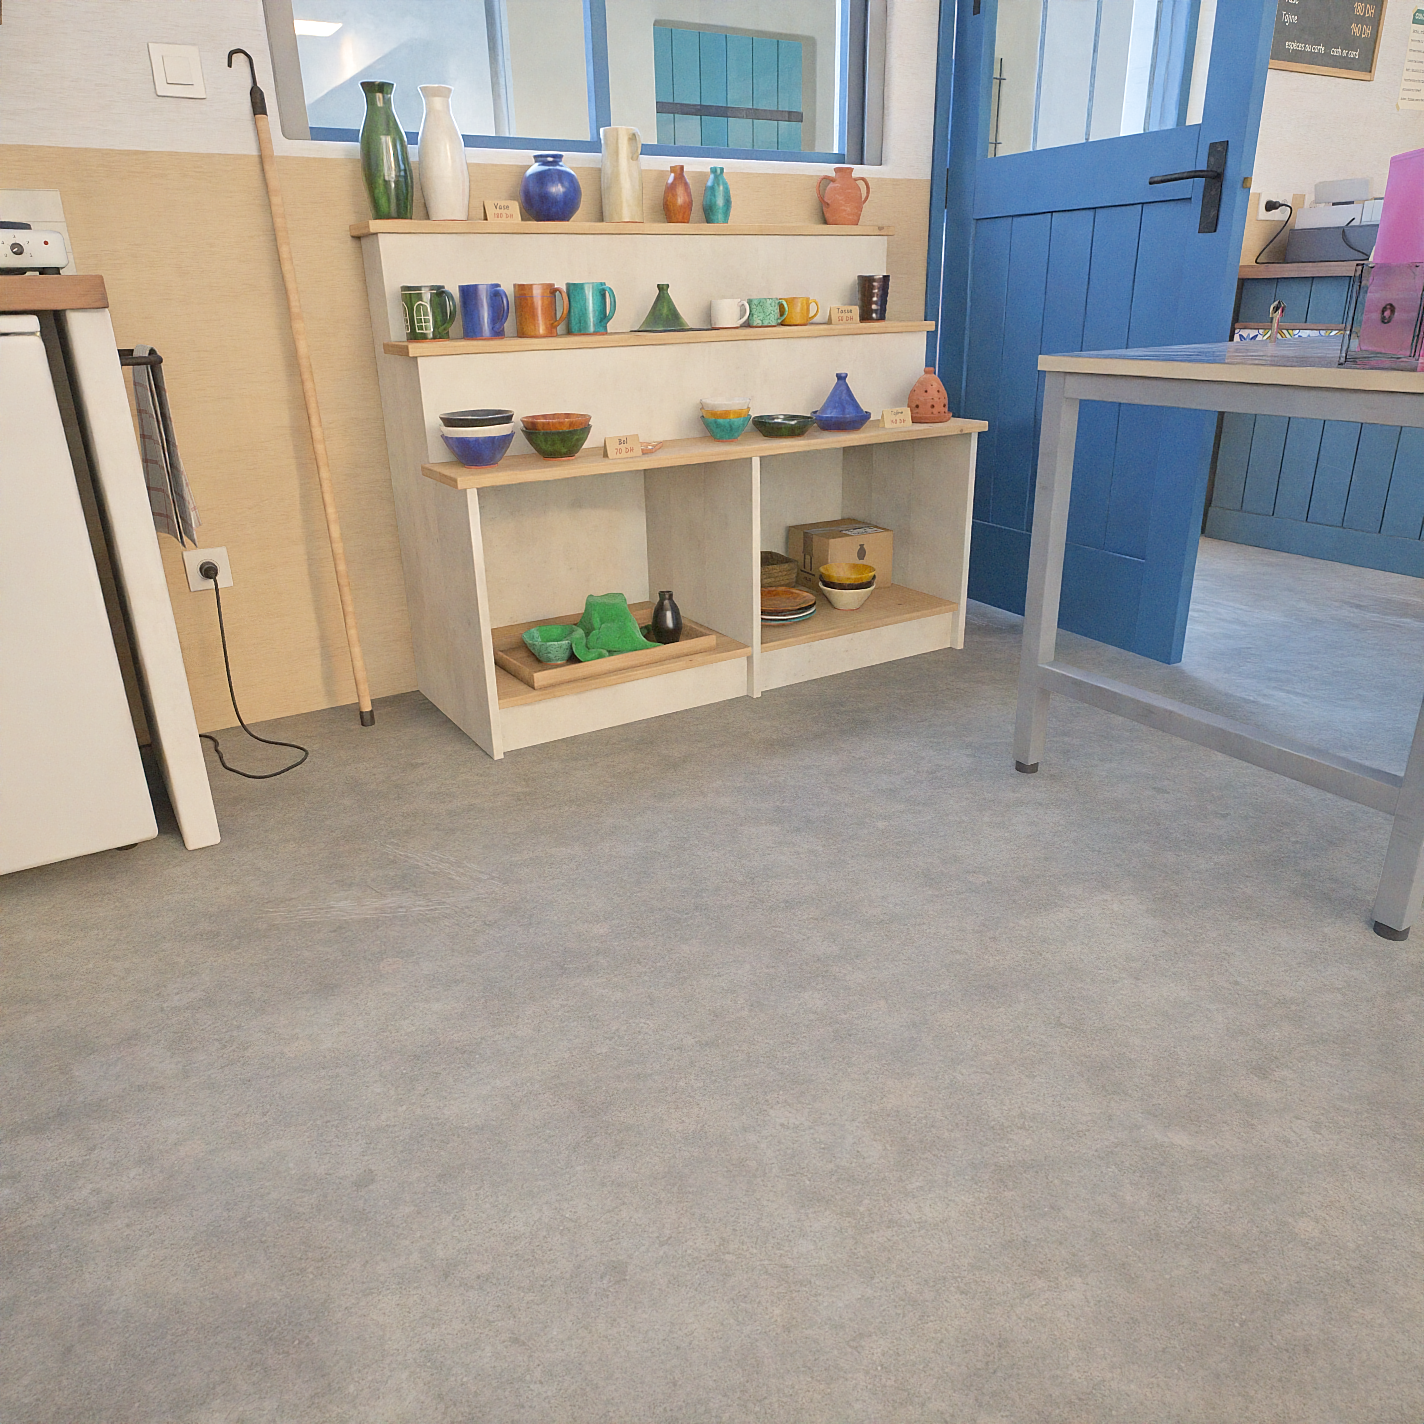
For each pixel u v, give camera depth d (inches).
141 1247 41.82
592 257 91.17
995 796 77.00
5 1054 52.82
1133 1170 44.34
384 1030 53.90
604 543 105.61
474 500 77.77
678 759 84.34
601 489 103.69
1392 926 58.91
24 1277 40.65
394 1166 45.44
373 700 98.26
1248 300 140.77
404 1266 40.73
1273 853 68.49
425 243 83.99
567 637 90.25
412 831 73.95
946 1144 45.91
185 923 63.62
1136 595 102.80
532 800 78.07
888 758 83.62
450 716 93.16
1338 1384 35.58
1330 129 143.00
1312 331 134.40
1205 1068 49.97
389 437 91.23
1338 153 145.31
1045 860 68.31
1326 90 140.28
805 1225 42.10
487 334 84.12
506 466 80.64
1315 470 138.07
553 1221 42.56
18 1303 39.60
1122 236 96.94
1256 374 58.54
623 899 65.04
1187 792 76.92
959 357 117.59
